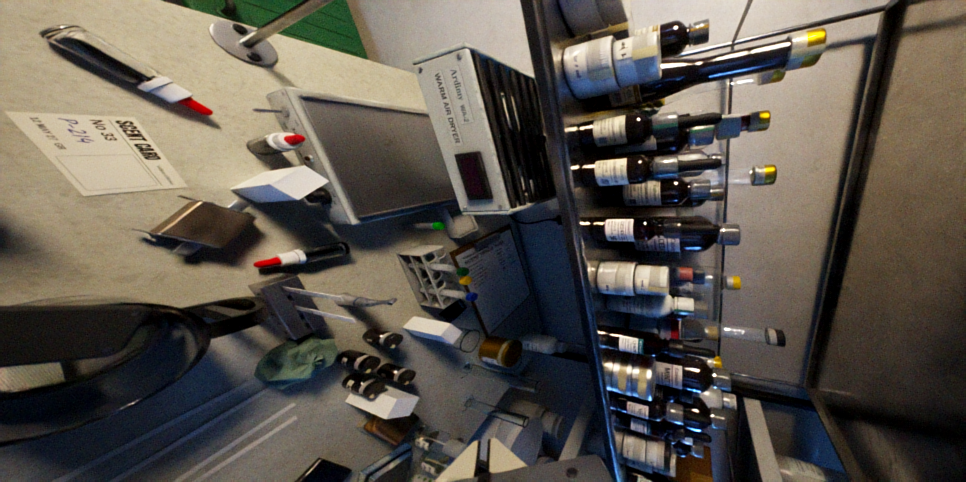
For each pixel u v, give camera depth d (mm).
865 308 443
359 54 706
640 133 223
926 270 329
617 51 198
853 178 461
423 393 519
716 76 249
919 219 339
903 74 362
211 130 290
